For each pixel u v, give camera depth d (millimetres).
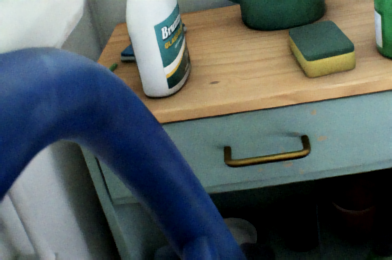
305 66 642
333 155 663
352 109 637
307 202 1039
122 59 770
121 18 967
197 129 644
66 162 732
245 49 750
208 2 959
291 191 1087
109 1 954
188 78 694
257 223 1094
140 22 613
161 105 638
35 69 118
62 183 705
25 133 101
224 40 791
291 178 684
